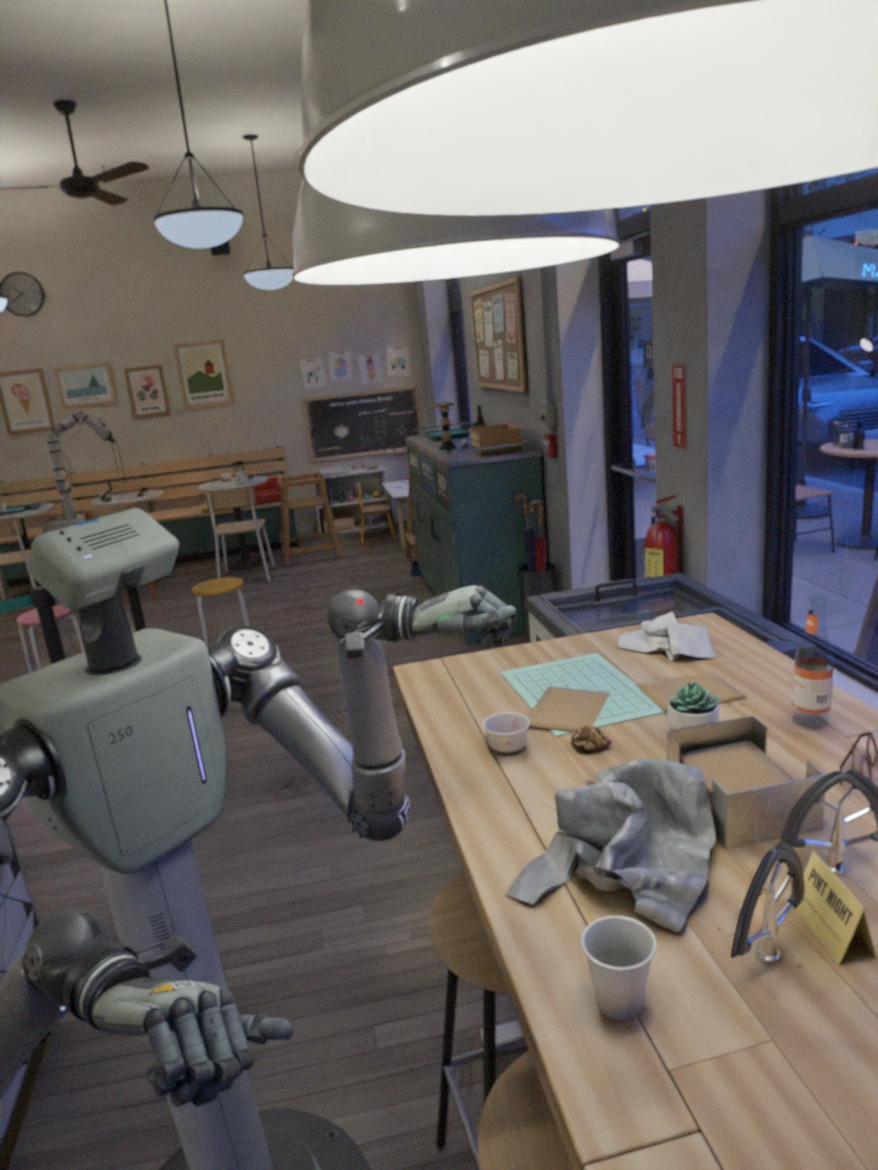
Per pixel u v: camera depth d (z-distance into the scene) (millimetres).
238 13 3661
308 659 4658
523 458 4390
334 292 7298
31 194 6564
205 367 7238
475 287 5300
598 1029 770
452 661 1716
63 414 7108
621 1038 757
